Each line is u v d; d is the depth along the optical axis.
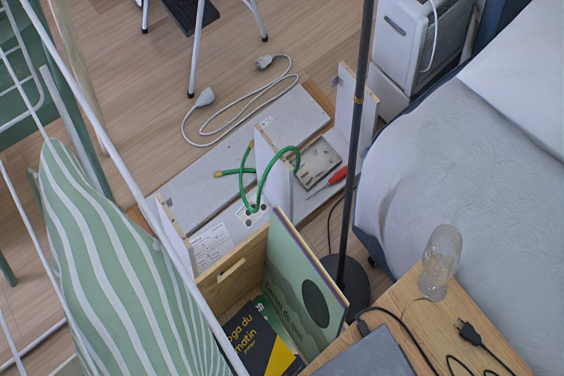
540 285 1.317
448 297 1.341
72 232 0.842
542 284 1.320
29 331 1.787
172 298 0.817
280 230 1.592
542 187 1.472
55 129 2.182
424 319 1.316
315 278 1.514
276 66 2.322
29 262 1.905
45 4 2.530
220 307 1.752
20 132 1.641
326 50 2.361
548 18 1.557
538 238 1.390
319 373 1.235
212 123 2.182
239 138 2.118
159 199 1.674
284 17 2.462
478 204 1.419
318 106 2.187
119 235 0.840
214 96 2.209
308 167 2.045
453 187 1.439
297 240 1.551
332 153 2.073
